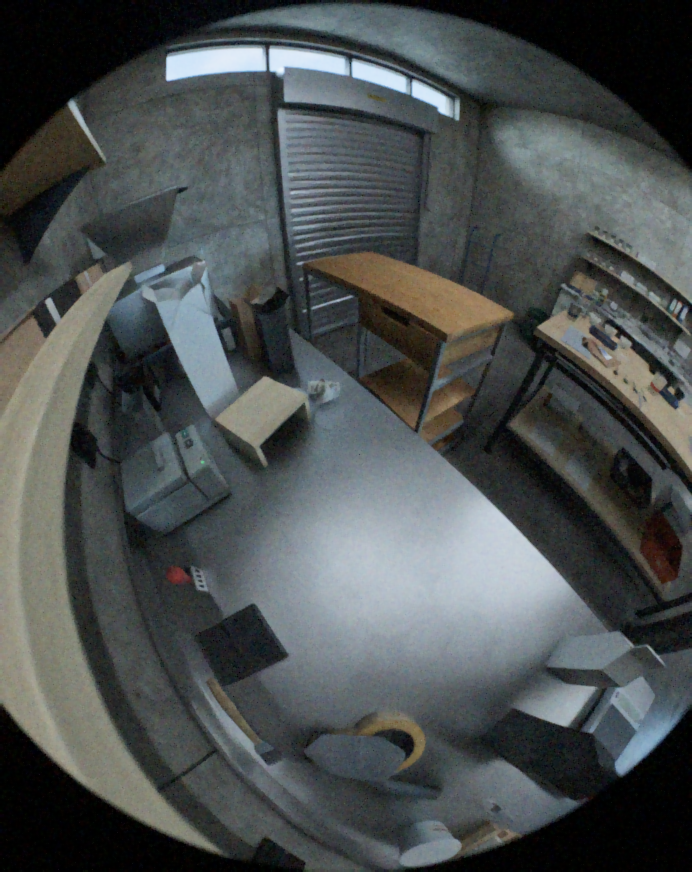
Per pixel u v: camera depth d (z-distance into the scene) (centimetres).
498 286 284.8
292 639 34.7
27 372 9.5
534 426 141.5
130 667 18.2
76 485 30.5
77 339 11.2
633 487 98.3
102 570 26.9
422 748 18.5
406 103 89.1
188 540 44.8
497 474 154.0
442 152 157.5
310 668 31.6
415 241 234.6
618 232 108.5
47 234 23.1
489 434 174.5
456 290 101.4
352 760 17.5
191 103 44.8
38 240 16.1
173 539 44.7
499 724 20.6
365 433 61.3
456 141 148.4
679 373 100.8
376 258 132.1
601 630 27.3
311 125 97.7
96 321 15.4
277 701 27.2
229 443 60.0
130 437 61.7
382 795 13.8
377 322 101.5
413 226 219.2
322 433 61.5
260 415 54.4
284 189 130.6
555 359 149.9
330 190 151.4
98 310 16.3
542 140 96.4
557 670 23.6
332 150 122.4
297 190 139.4
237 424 53.0
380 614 37.5
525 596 36.5
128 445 59.9
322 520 48.5
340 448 58.8
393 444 59.3
